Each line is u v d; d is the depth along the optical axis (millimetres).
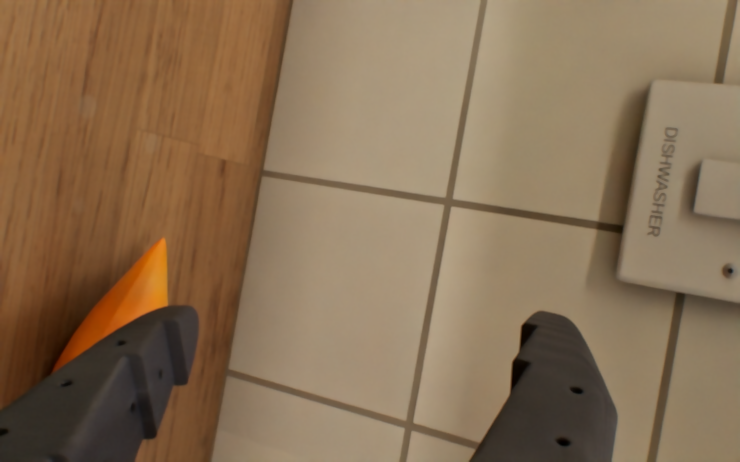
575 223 339
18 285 283
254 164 404
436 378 360
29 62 272
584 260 336
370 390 374
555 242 342
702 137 309
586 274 335
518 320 346
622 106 334
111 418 94
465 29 367
